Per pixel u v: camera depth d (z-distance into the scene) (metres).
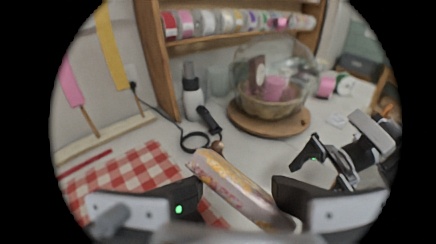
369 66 2.032
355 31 2.224
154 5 0.361
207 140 0.531
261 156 0.475
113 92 0.555
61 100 0.435
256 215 0.100
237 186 0.106
